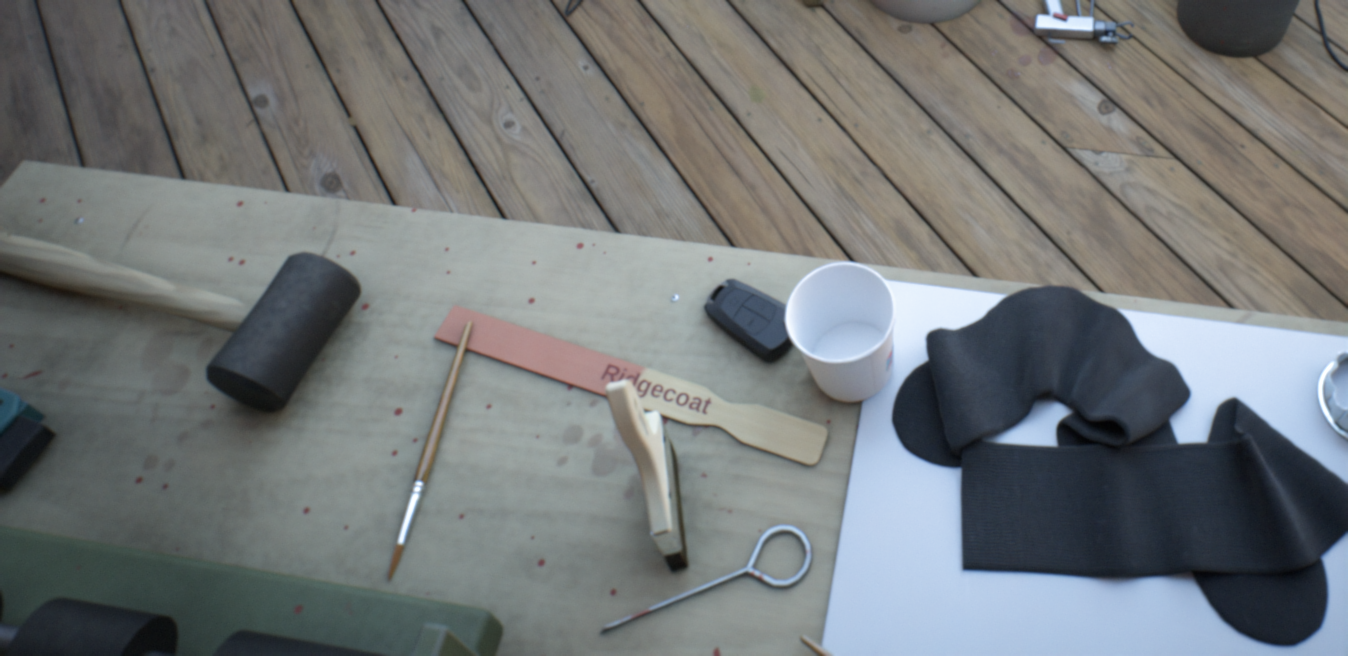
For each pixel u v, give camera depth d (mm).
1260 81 2086
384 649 644
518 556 724
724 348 818
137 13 2308
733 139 2035
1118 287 1805
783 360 810
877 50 2171
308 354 792
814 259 866
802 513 736
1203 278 1814
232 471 768
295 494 756
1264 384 783
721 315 821
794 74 2144
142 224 909
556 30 2235
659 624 693
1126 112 2051
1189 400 777
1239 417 749
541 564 720
